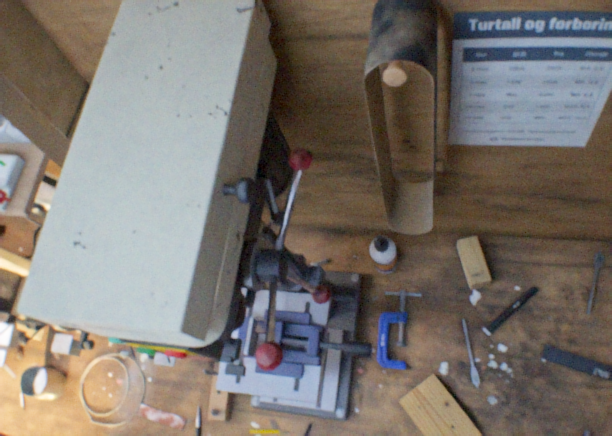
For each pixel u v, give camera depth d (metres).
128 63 0.569
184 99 0.531
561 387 1.066
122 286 0.463
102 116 0.547
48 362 1.343
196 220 0.473
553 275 1.157
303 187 1.114
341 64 0.716
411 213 0.908
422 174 0.985
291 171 0.835
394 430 1.106
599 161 0.855
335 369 1.147
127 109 0.543
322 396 1.131
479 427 1.072
